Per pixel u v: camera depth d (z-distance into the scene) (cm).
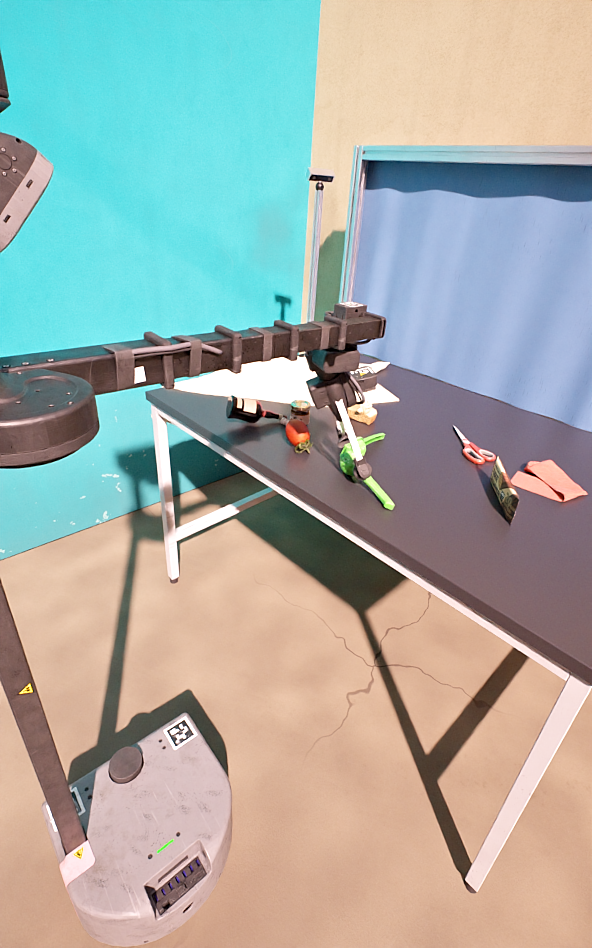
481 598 77.9
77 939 94.4
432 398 154.9
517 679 153.7
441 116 158.9
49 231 150.5
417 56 159.0
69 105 141.1
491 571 83.8
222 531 208.0
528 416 147.4
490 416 145.2
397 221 165.1
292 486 104.8
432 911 102.1
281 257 214.1
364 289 182.8
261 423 129.4
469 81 149.5
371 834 113.6
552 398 145.8
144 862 92.7
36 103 135.9
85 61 139.5
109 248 164.4
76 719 132.2
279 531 210.9
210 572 185.6
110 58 143.2
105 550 192.2
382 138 176.8
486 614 77.8
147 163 161.6
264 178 192.9
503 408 151.7
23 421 39.0
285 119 188.7
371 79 173.3
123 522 208.5
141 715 134.5
